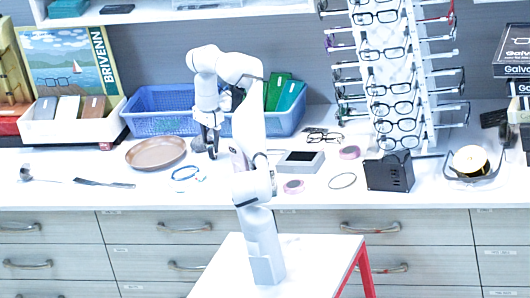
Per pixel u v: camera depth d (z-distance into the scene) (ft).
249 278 13.247
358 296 14.540
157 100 16.510
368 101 14.228
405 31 14.414
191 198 14.590
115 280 15.469
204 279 13.386
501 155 13.728
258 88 13.408
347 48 14.046
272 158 14.983
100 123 15.703
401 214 13.860
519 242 13.610
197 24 15.815
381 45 13.893
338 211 14.071
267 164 12.854
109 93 16.077
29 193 15.398
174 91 16.372
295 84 15.574
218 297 13.076
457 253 13.894
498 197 13.428
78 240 15.312
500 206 13.371
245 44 15.758
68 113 16.141
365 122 15.263
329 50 14.081
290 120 15.230
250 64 13.504
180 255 14.983
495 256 13.777
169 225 14.820
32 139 16.114
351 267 13.211
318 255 13.351
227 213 14.507
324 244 13.495
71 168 15.711
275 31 15.556
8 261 15.741
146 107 16.381
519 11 14.558
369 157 14.443
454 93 15.274
